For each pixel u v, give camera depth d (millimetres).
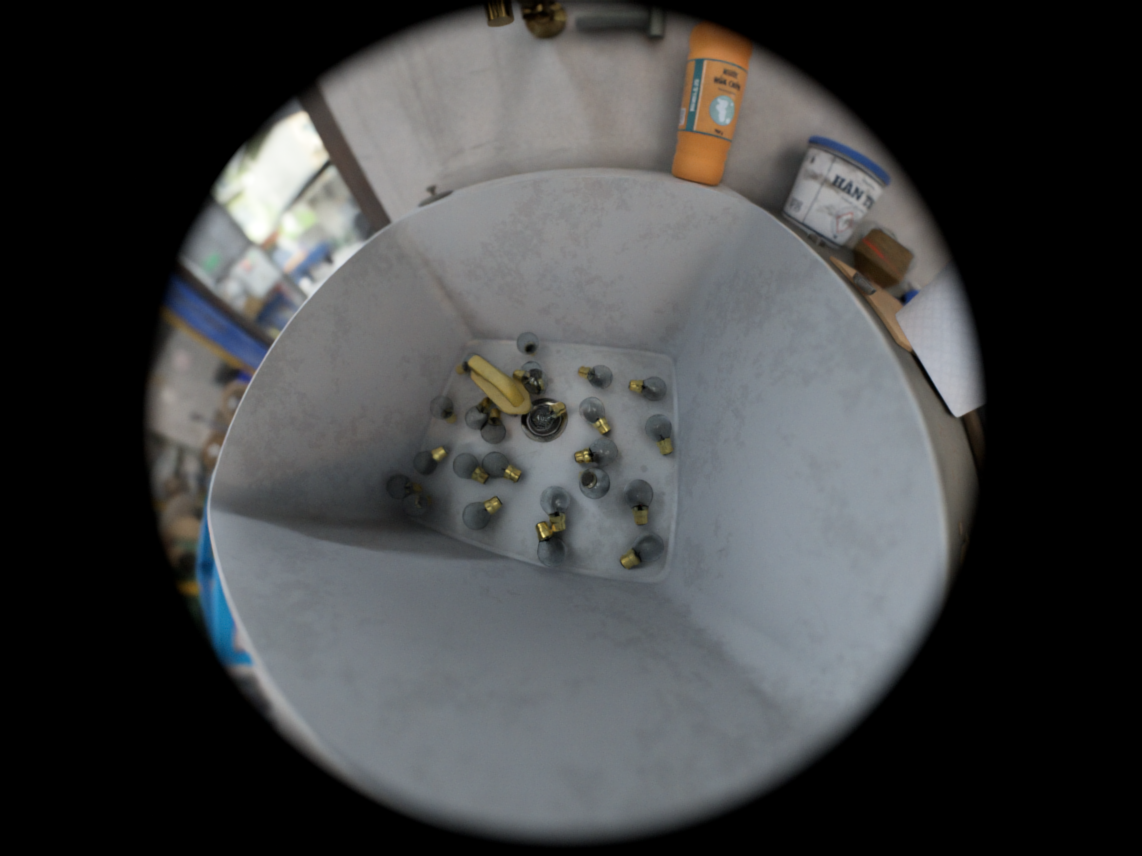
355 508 236
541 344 459
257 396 105
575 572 279
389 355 286
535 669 90
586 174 173
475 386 432
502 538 311
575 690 75
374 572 136
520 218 226
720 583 157
